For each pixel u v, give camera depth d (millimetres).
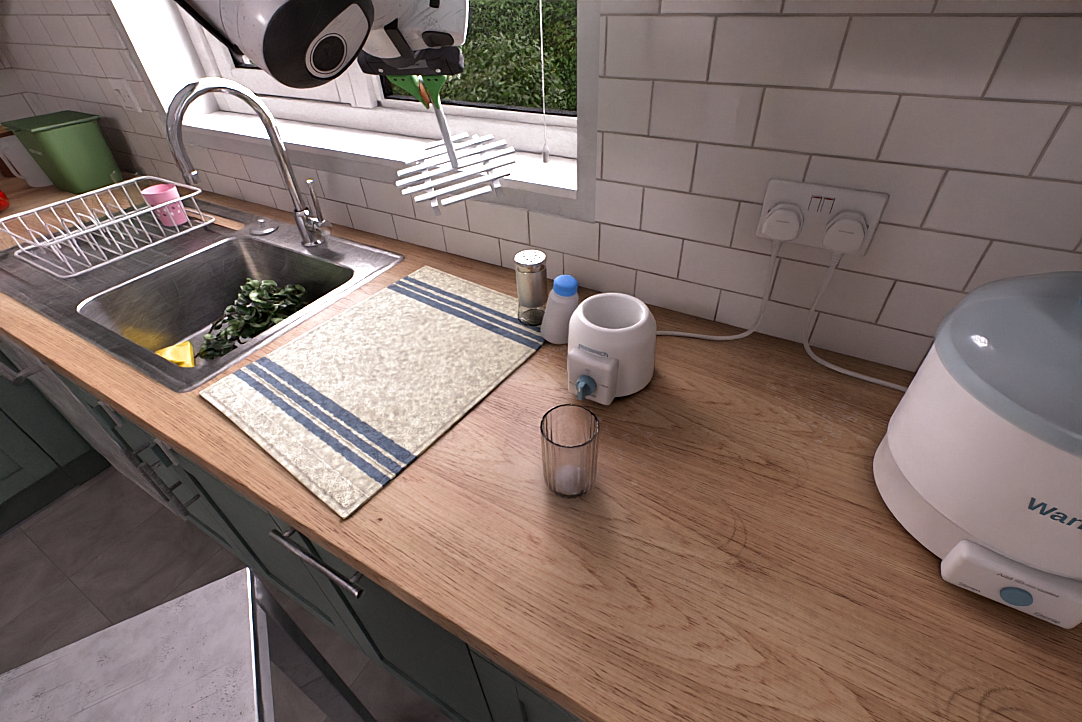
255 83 1357
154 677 461
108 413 979
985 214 584
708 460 618
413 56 517
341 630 1126
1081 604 420
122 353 840
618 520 557
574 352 668
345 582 593
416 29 490
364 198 1137
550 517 563
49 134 1387
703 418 674
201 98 1434
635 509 567
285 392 744
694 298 847
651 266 854
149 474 951
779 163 664
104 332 896
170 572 1495
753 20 592
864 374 731
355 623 968
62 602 1436
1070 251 564
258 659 480
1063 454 377
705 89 659
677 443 641
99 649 482
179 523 1629
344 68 449
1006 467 413
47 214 1381
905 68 548
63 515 1672
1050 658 433
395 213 1112
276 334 866
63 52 1452
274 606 580
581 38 709
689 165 725
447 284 979
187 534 1596
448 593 499
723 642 454
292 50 402
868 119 590
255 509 825
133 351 846
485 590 500
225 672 462
